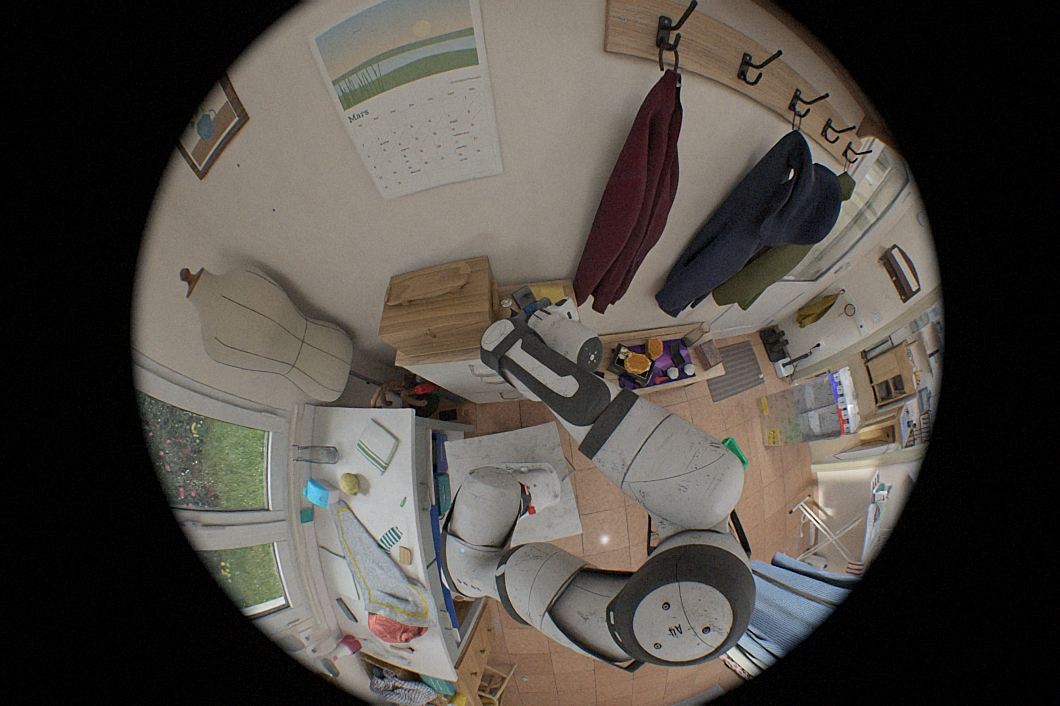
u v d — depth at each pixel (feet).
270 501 1.150
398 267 2.092
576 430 0.760
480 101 0.904
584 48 0.648
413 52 0.538
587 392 0.762
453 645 1.176
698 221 1.874
